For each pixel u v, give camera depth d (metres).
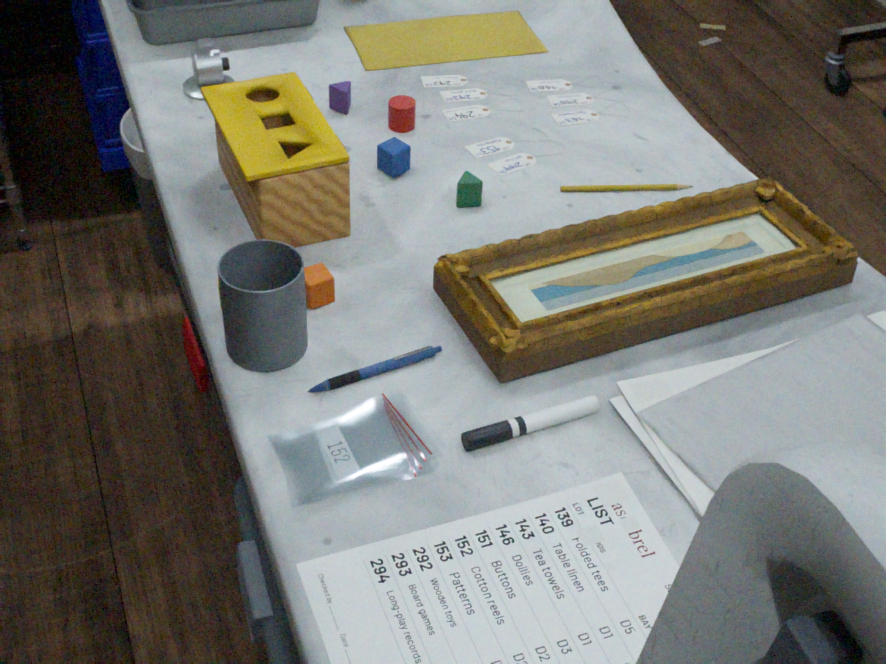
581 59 1.630
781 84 3.106
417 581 0.957
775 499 0.448
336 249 1.287
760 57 3.215
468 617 0.932
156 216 2.320
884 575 0.397
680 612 0.517
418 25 1.684
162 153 1.417
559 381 1.142
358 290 1.235
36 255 2.449
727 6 3.444
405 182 1.388
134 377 2.186
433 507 1.017
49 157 2.724
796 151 2.859
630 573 0.971
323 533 0.992
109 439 2.066
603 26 1.708
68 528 1.915
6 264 2.423
